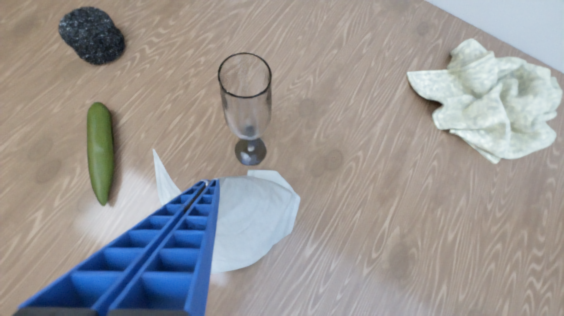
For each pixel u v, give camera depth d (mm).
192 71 476
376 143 465
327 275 385
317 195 423
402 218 424
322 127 464
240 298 364
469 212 439
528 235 436
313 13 551
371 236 410
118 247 97
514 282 408
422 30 567
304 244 396
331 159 446
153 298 80
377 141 466
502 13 539
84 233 371
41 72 446
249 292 367
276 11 543
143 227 110
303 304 369
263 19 533
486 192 454
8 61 447
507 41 576
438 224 427
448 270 404
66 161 401
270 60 501
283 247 392
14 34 465
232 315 356
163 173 188
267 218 294
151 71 468
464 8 569
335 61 515
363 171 445
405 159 460
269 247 384
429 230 422
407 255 406
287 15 542
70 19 425
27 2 491
